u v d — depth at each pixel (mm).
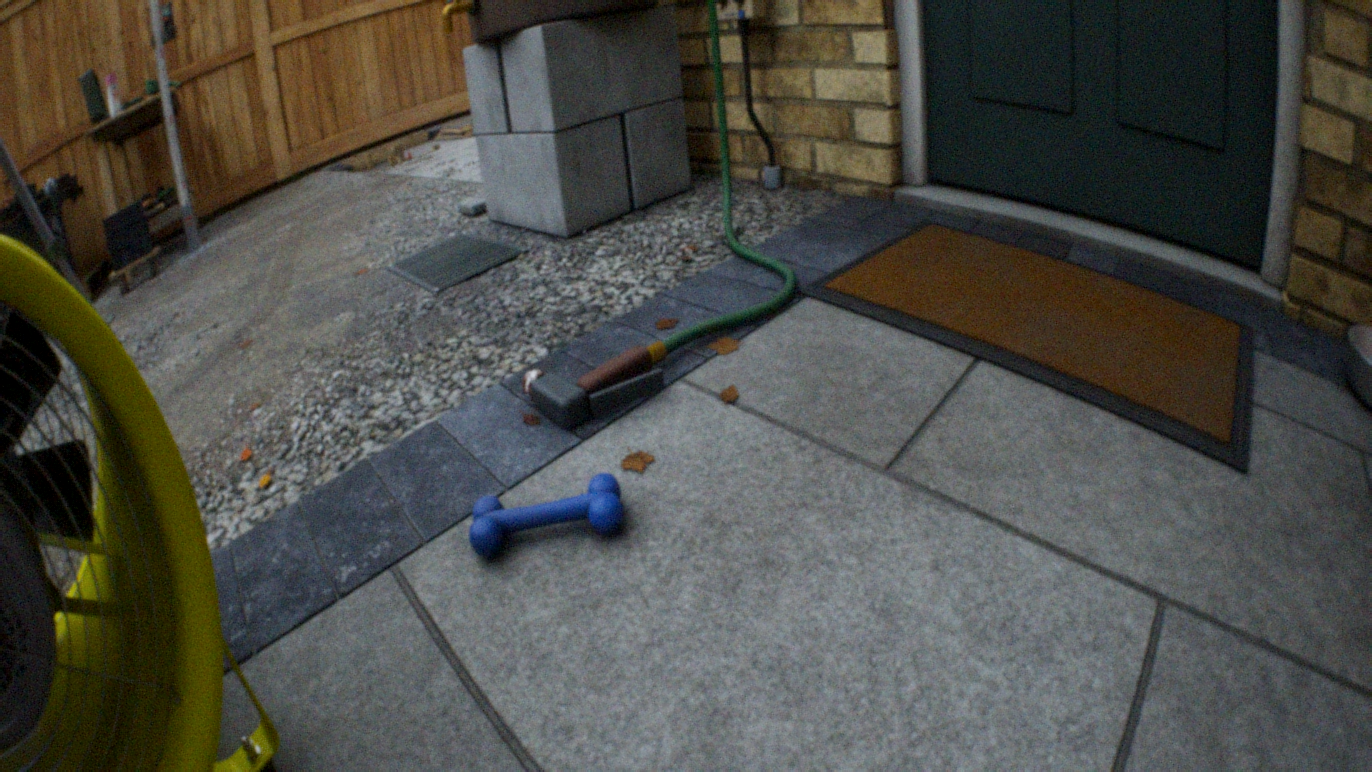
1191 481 478
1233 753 258
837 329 852
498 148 1482
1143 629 371
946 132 1252
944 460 590
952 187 1308
